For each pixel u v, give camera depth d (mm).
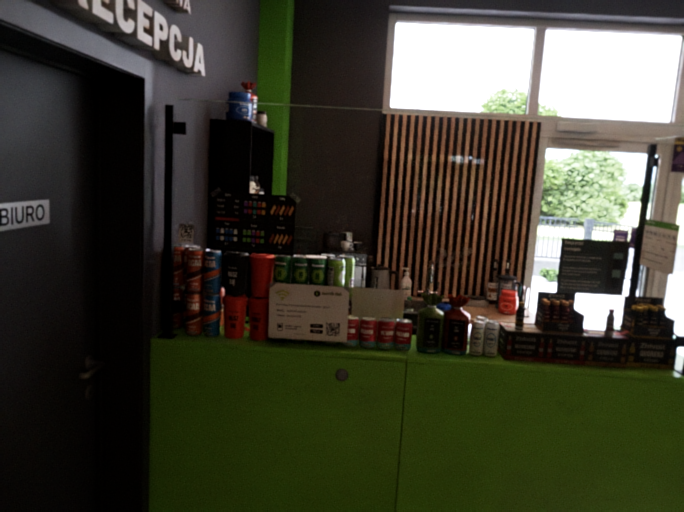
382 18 3971
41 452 1743
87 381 2011
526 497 2161
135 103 1929
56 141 1714
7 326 1535
